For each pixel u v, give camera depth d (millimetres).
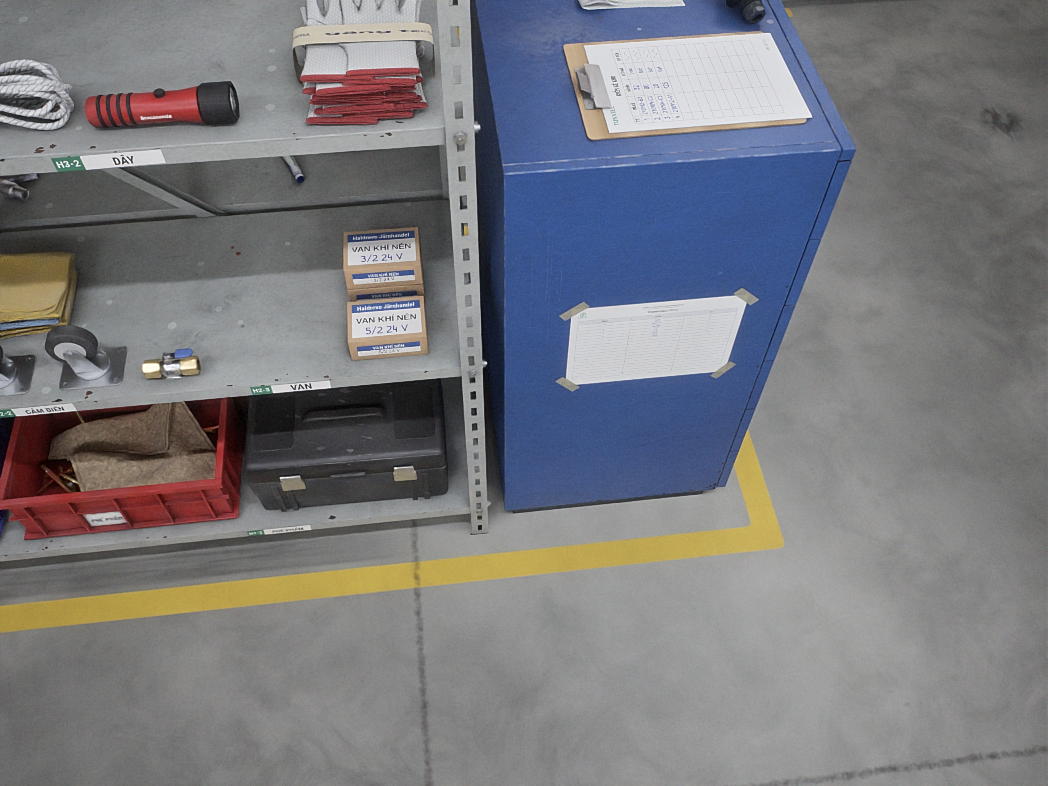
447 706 1805
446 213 1749
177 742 1759
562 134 1290
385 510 1925
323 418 1823
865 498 2091
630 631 1900
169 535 1885
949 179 2735
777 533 2036
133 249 1684
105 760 1738
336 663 1853
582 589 1953
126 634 1884
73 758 1740
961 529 2047
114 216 1745
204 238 1702
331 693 1818
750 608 1932
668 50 1404
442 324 1586
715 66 1381
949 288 2476
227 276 1647
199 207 1720
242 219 1733
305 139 1124
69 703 1800
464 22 1018
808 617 1922
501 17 1458
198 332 1570
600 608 1928
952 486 2112
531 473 1898
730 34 1433
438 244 1700
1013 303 2447
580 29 1441
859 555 2007
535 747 1761
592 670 1851
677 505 2075
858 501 2087
